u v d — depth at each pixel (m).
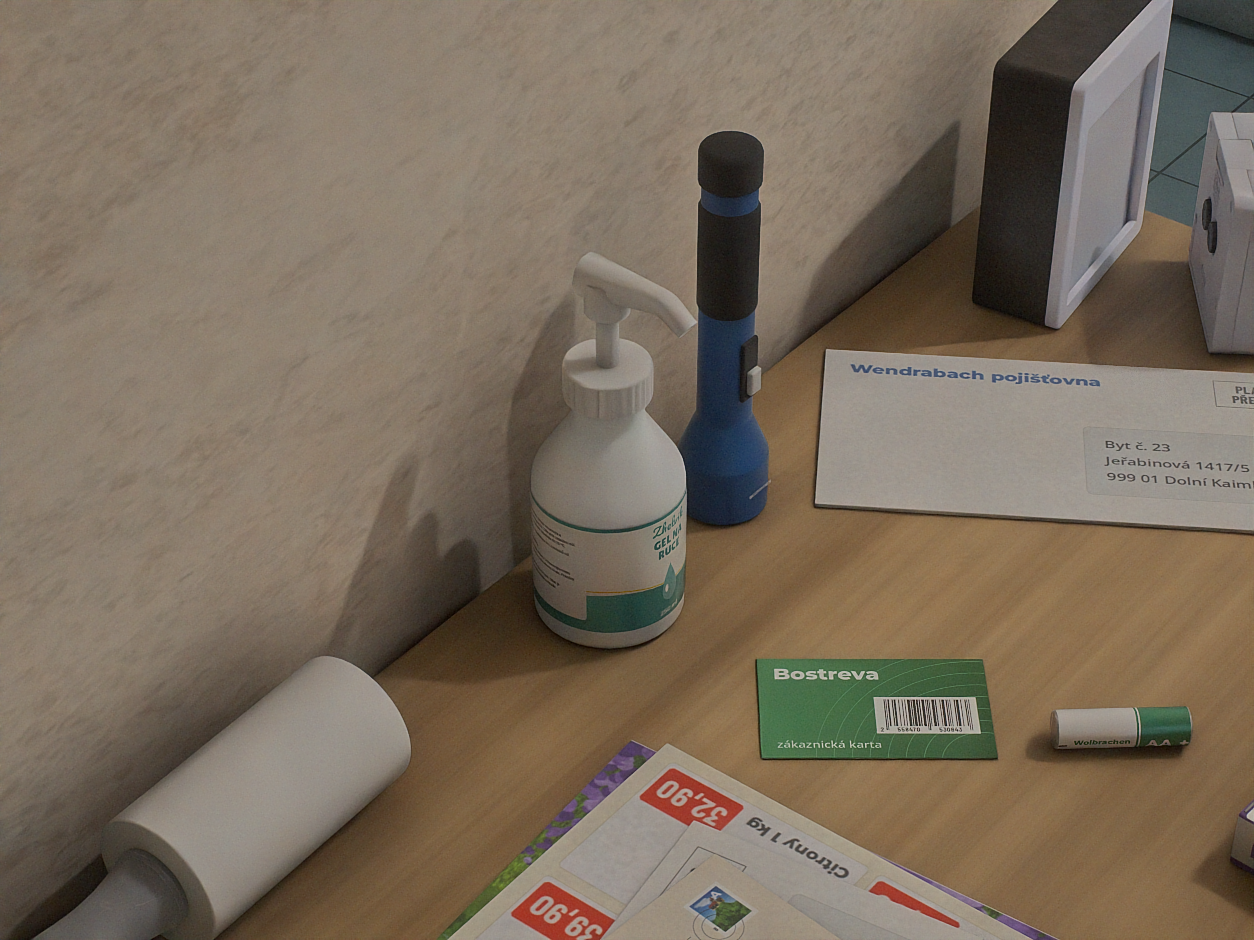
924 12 1.141
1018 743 0.951
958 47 1.179
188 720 0.908
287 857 0.872
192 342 0.832
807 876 0.888
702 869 0.888
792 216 1.116
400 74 0.865
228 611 0.902
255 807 0.861
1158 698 0.970
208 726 0.918
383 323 0.910
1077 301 1.172
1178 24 2.973
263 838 0.861
